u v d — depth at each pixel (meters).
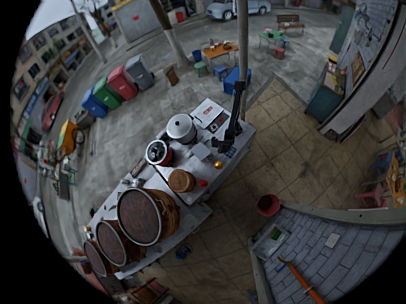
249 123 1.401
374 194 0.741
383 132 1.550
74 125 2.093
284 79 2.725
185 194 0.994
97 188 1.591
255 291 0.546
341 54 2.386
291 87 2.572
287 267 0.346
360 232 0.166
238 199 1.546
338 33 2.819
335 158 1.617
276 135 2.020
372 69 0.678
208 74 3.049
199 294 0.527
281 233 0.727
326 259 0.199
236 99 0.953
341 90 1.398
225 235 1.255
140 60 2.382
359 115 1.110
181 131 1.102
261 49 3.540
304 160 1.719
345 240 0.210
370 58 0.747
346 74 1.583
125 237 0.524
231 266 0.933
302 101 2.338
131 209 0.635
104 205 0.843
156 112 2.560
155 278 0.641
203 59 3.479
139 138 2.238
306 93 2.444
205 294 0.536
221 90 2.698
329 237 0.320
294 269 0.274
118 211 0.620
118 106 2.876
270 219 1.306
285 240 0.662
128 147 2.139
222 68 2.734
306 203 1.347
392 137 1.371
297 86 2.575
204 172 1.102
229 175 1.755
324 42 3.919
